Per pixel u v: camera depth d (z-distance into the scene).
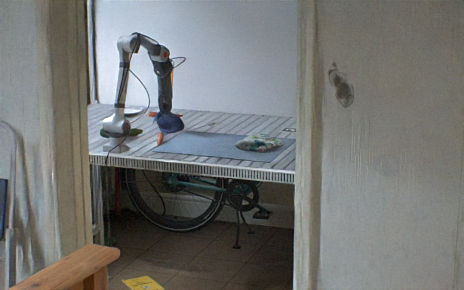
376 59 2.973
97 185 5.107
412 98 2.963
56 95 3.398
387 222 3.084
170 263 5.195
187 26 4.773
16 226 3.580
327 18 2.995
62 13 3.386
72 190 3.570
